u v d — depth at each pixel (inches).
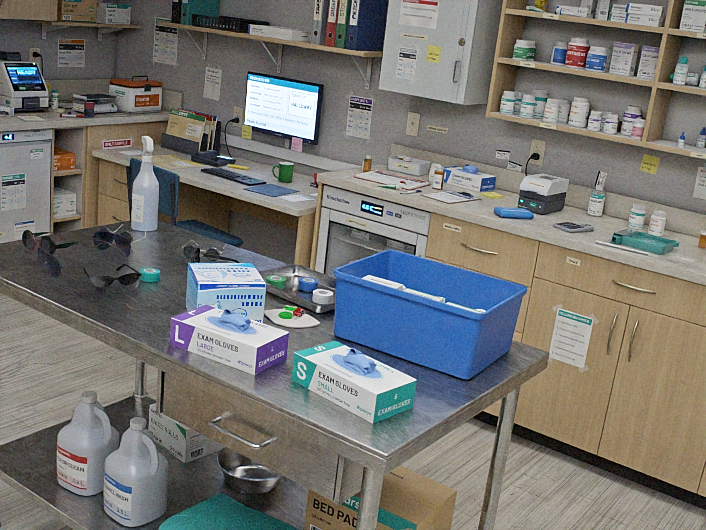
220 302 82.12
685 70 132.64
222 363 75.44
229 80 197.60
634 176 147.52
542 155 156.49
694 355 123.06
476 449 139.92
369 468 64.61
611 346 130.22
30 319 169.95
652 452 129.27
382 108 174.88
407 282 90.84
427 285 89.67
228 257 104.80
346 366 71.07
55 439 108.31
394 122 173.81
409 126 171.66
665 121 142.51
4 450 104.37
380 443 64.94
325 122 183.83
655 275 124.39
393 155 174.22
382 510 87.91
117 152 189.80
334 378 70.09
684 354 123.88
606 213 150.62
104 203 192.78
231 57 196.03
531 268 135.72
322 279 98.63
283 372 75.10
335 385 70.12
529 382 139.45
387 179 156.21
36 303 86.27
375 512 67.91
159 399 78.52
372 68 174.57
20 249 98.82
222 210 202.10
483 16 149.85
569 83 150.98
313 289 95.80
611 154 149.19
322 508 92.43
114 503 92.90
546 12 146.91
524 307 137.63
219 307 82.24
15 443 106.22
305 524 94.27
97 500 96.84
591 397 133.57
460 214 140.85
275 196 165.74
